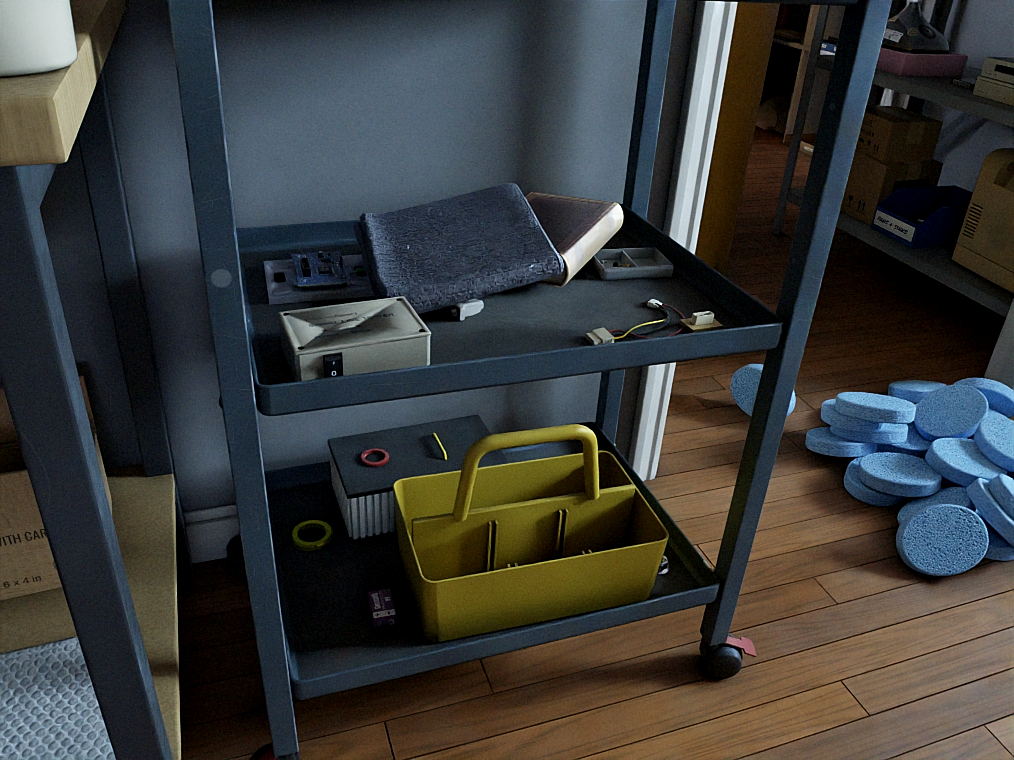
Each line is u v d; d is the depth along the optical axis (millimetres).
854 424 1488
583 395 1347
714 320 891
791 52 4095
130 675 601
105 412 1089
